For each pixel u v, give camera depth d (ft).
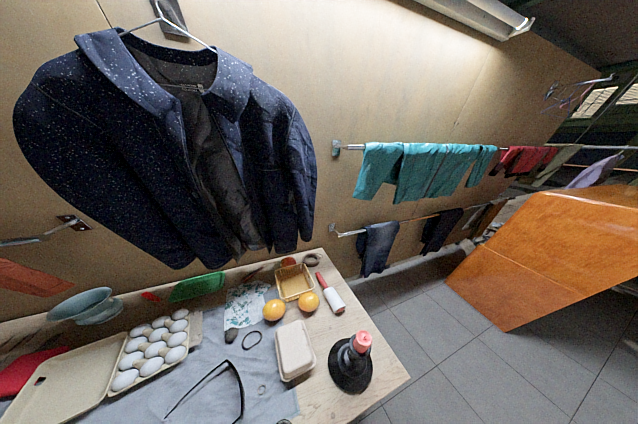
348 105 1.831
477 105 2.551
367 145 1.816
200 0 1.085
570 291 2.612
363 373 1.402
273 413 1.233
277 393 1.331
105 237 1.705
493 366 3.031
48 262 1.647
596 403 2.620
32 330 1.723
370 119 2.027
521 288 3.182
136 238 1.405
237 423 1.186
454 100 2.331
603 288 2.324
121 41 0.882
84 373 1.404
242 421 1.195
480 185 4.222
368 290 4.533
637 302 4.363
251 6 1.177
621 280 2.185
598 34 2.328
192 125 1.232
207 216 1.635
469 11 1.661
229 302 2.063
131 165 1.165
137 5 1.012
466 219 5.286
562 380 2.870
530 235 2.943
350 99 1.801
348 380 1.362
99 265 1.850
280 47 1.356
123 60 0.892
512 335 3.535
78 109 0.963
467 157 2.586
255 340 1.680
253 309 1.981
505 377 2.891
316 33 1.387
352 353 1.162
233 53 1.279
